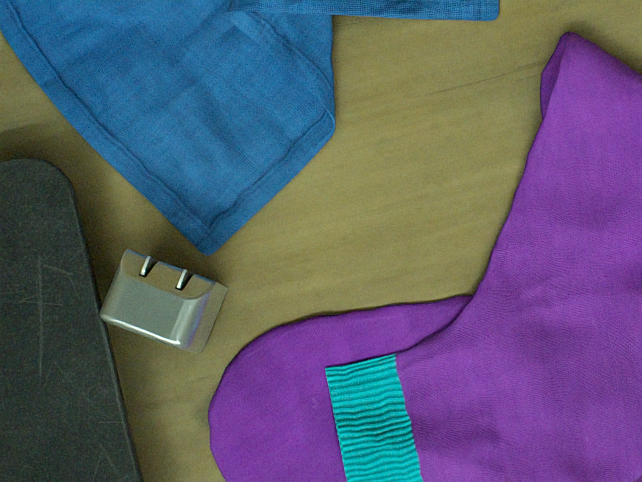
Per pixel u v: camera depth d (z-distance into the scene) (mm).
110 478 495
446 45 533
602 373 509
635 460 505
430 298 520
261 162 526
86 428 497
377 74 531
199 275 522
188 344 483
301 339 515
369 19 534
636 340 510
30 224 507
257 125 528
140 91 529
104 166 528
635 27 533
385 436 506
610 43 532
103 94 528
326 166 527
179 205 524
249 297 521
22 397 499
